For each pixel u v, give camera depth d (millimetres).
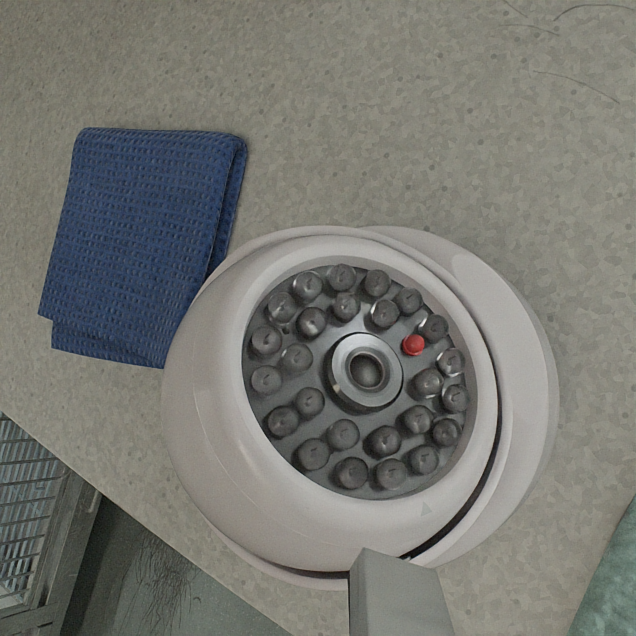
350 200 250
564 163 210
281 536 139
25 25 381
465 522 157
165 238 280
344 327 160
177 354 153
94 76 338
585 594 187
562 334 205
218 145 270
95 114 334
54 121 352
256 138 277
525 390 170
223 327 144
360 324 162
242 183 278
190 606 1342
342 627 233
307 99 265
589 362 200
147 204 288
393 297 170
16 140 369
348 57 257
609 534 191
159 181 286
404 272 170
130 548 1444
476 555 211
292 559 147
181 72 304
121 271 292
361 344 156
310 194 260
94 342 301
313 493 134
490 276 181
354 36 257
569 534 197
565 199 209
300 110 267
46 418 328
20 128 368
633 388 192
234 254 182
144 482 289
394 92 245
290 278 161
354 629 85
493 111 224
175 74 306
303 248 160
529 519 204
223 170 267
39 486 1266
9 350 350
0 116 382
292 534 138
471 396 163
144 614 1405
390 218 241
